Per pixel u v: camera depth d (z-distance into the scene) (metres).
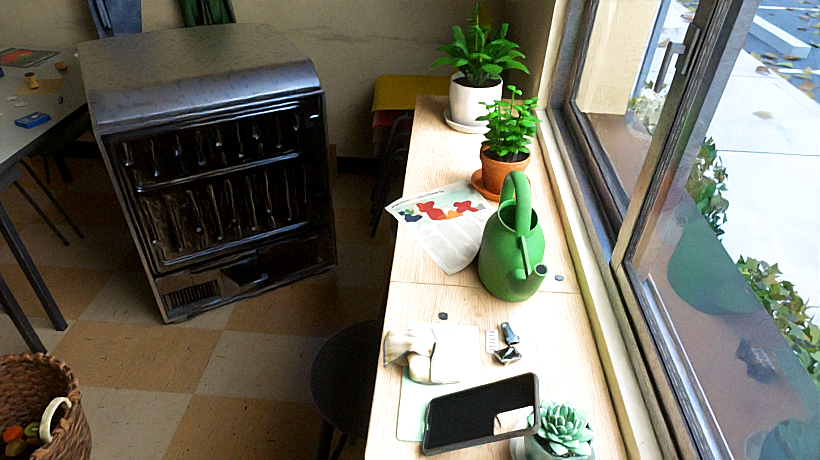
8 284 2.271
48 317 2.126
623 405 0.736
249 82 1.749
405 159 2.377
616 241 0.979
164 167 1.732
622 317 0.840
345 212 2.782
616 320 0.864
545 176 1.290
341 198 2.889
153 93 1.626
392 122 2.293
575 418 0.633
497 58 1.382
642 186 0.807
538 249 0.891
